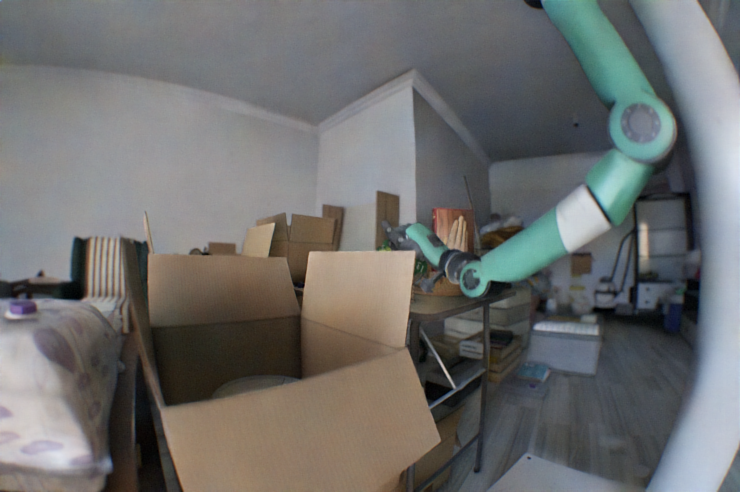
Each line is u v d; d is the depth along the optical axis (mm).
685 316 1585
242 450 237
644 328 2247
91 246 1659
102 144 1838
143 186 2155
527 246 397
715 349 149
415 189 2366
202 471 198
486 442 1009
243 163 2880
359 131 2971
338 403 341
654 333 2005
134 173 2087
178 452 194
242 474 221
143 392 661
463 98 2703
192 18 1429
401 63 2197
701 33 121
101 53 1421
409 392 425
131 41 1443
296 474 254
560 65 1877
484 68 2147
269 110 2977
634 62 239
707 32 114
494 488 456
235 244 2774
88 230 1784
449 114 3038
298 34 1803
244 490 211
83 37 1143
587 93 2172
